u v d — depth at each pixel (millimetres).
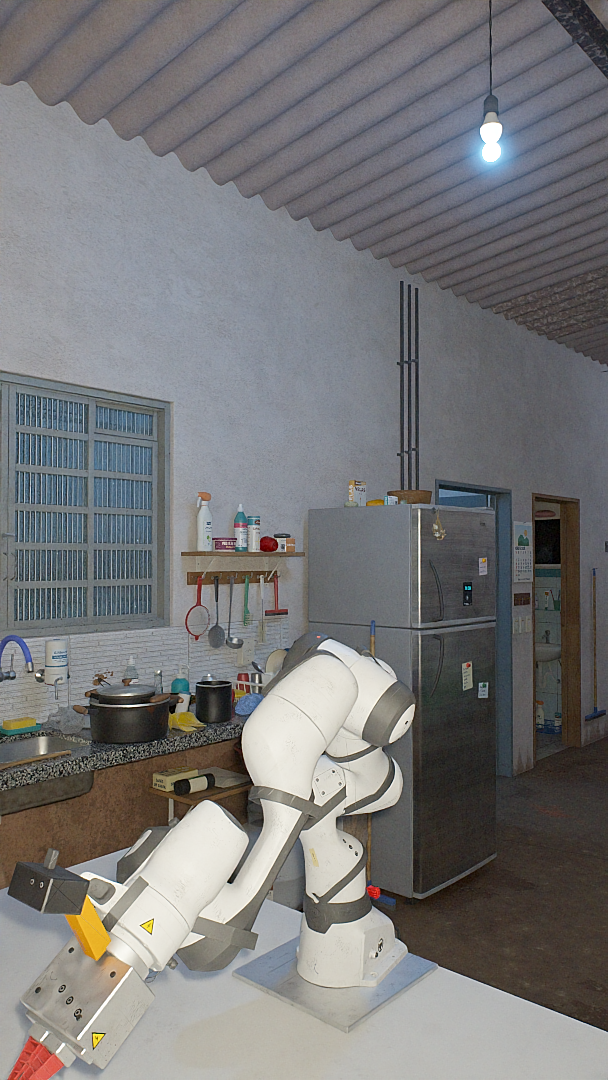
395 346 4807
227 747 3735
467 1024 1305
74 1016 773
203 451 3659
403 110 3381
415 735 3612
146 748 2714
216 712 3049
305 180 3802
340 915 1412
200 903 883
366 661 1212
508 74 3133
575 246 4755
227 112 3302
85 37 2803
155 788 3369
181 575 3553
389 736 1166
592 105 3417
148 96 3144
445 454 5211
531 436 6141
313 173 3759
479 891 3816
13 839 2939
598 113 3439
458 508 3840
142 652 3382
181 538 3556
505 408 5834
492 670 4085
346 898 1419
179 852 890
